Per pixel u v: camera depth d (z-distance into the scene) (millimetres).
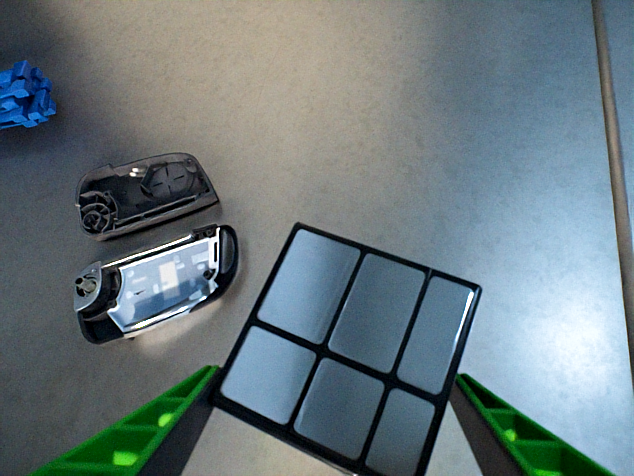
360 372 110
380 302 117
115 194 211
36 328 191
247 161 213
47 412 175
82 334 187
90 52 262
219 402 112
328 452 104
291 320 118
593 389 152
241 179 209
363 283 120
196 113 230
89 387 177
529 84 209
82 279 183
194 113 231
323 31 243
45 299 197
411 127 208
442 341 111
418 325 113
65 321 191
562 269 171
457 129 204
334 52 235
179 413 98
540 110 202
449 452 151
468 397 110
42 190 223
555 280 170
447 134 204
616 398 150
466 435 109
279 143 215
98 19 274
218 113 228
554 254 174
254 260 191
